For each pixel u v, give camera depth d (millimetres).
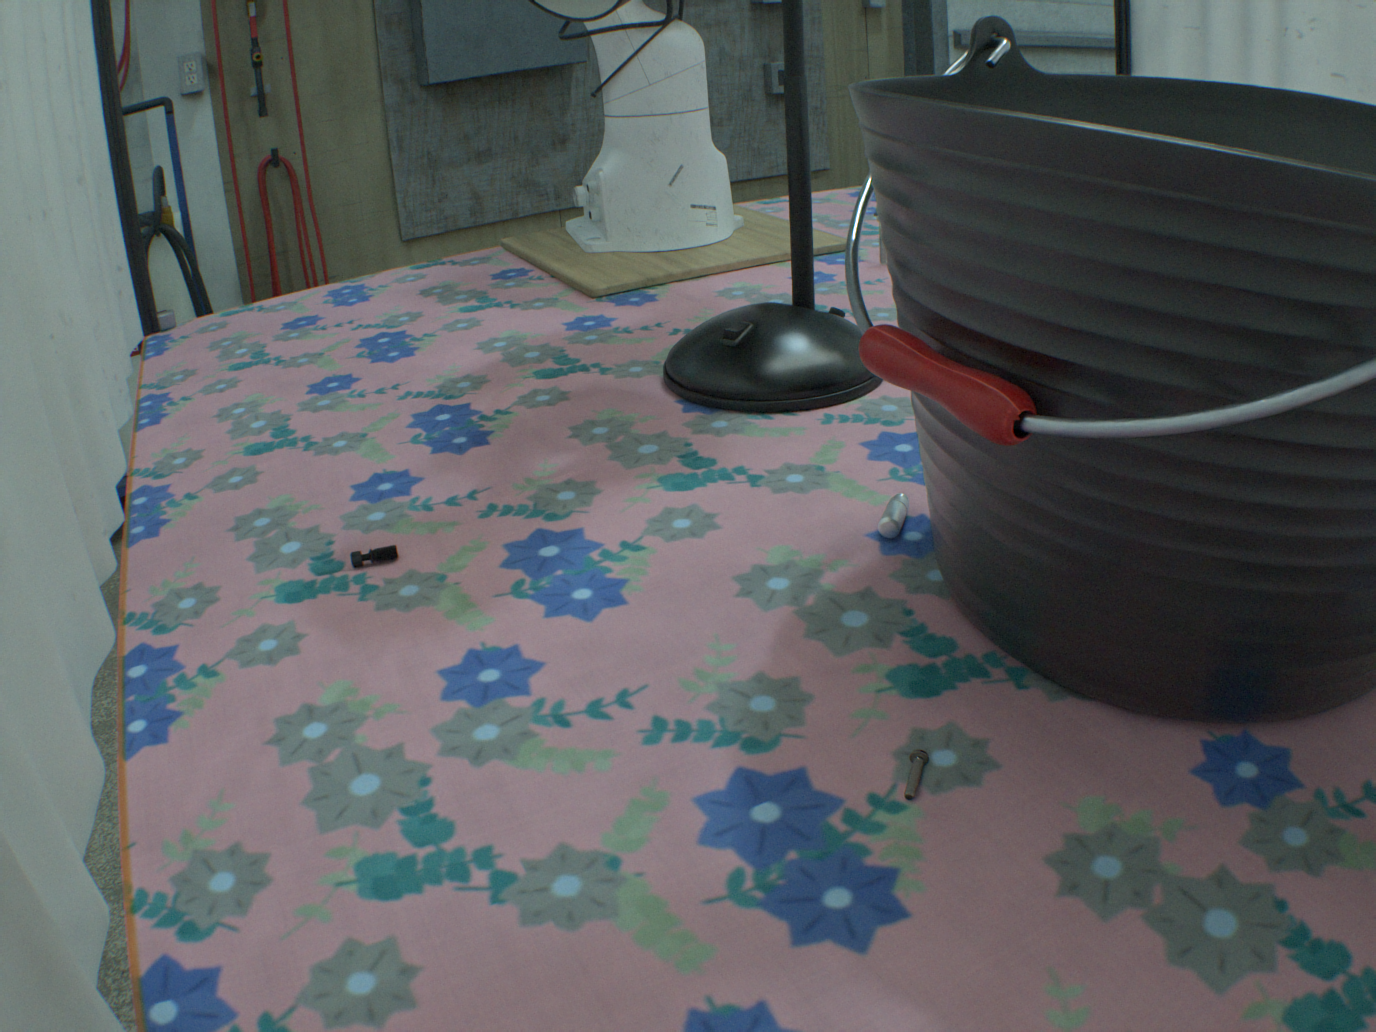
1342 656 345
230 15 2597
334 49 2785
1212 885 309
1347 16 1115
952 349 378
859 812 365
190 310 2348
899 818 360
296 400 797
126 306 990
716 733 412
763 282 981
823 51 3469
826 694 429
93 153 894
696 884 341
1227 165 256
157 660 479
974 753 387
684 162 1051
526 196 3226
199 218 2799
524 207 3237
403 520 596
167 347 990
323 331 966
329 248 3024
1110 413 327
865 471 609
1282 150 497
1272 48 1260
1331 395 263
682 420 695
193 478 678
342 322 986
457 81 2978
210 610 519
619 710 429
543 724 424
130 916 326
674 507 586
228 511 626
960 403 351
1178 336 296
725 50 3315
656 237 1070
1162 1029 262
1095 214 293
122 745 418
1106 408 327
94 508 546
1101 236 295
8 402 405
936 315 382
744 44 3335
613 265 1038
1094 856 331
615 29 978
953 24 3604
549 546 557
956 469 413
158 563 570
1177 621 354
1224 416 282
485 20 2816
